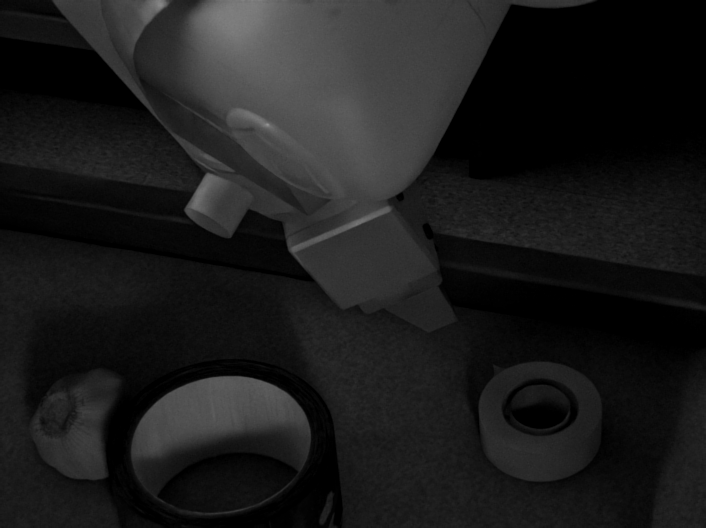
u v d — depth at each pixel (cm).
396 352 98.5
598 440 92.8
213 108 60.9
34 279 103.6
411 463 93.5
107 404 91.3
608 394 95.7
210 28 59.0
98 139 245.4
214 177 70.7
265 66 57.7
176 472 93.7
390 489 92.5
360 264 74.5
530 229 229.7
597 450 93.1
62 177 105.1
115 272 103.6
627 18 255.8
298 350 99.0
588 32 254.3
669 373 96.4
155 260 104.1
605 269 97.9
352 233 72.8
